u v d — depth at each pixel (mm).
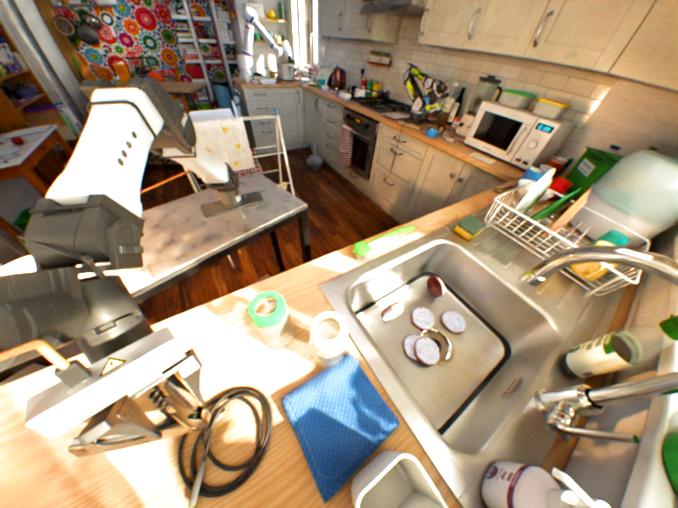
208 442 278
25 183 1634
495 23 1077
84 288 180
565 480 175
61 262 181
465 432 385
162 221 602
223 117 1754
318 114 2613
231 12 3190
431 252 669
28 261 458
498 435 318
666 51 659
